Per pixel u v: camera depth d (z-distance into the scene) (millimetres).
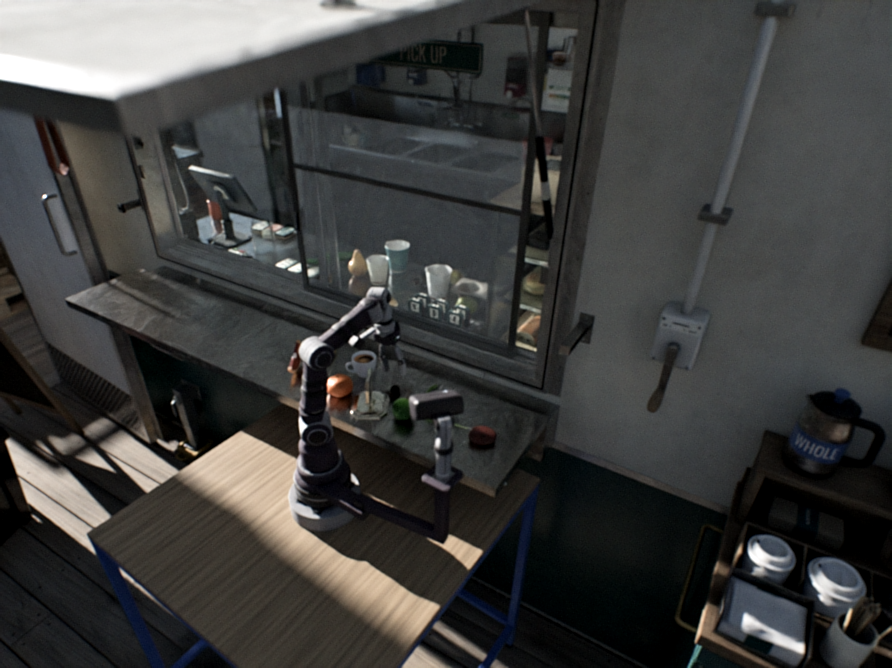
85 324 2502
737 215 1121
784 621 1041
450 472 1107
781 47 967
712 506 1463
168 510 1419
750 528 1199
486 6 676
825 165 1012
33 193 2198
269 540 1350
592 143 1195
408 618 1194
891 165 965
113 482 2546
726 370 1279
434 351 1652
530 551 1920
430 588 1253
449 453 1065
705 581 1425
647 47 1066
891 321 1050
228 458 1571
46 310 2711
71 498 2468
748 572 1110
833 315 1117
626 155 1175
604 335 1396
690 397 1355
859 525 1264
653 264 1252
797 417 1247
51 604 2061
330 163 1590
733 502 1324
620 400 1460
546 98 3569
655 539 1615
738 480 1393
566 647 1959
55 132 1039
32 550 2248
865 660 1024
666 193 1170
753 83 964
